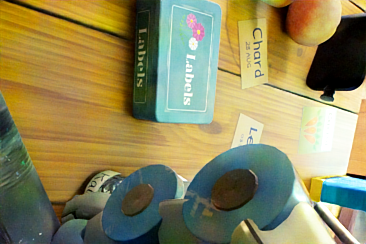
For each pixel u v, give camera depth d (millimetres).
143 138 465
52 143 393
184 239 77
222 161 79
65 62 384
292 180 67
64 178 410
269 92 601
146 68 413
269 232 64
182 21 404
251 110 583
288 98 636
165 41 396
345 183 696
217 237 68
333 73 615
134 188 90
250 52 549
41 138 385
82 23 390
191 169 528
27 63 361
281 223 65
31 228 298
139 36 417
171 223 79
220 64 521
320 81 628
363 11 738
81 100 404
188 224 74
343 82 599
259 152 75
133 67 436
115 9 407
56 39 374
